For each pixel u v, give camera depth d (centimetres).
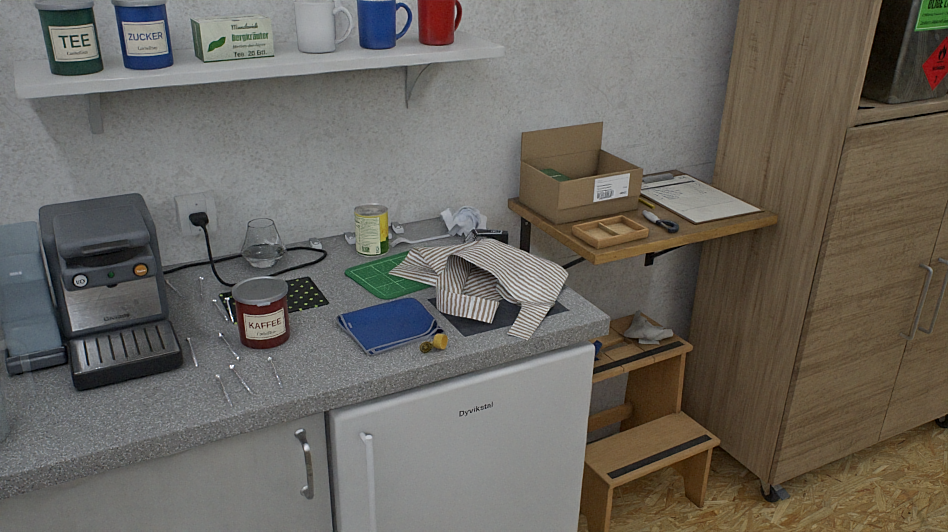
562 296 168.8
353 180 192.0
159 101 164.8
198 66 148.7
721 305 241.8
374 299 166.2
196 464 134.8
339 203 192.6
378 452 147.2
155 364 138.6
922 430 278.8
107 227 131.0
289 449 142.4
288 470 144.1
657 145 232.2
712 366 250.5
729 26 227.2
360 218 181.1
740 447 246.2
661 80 223.5
